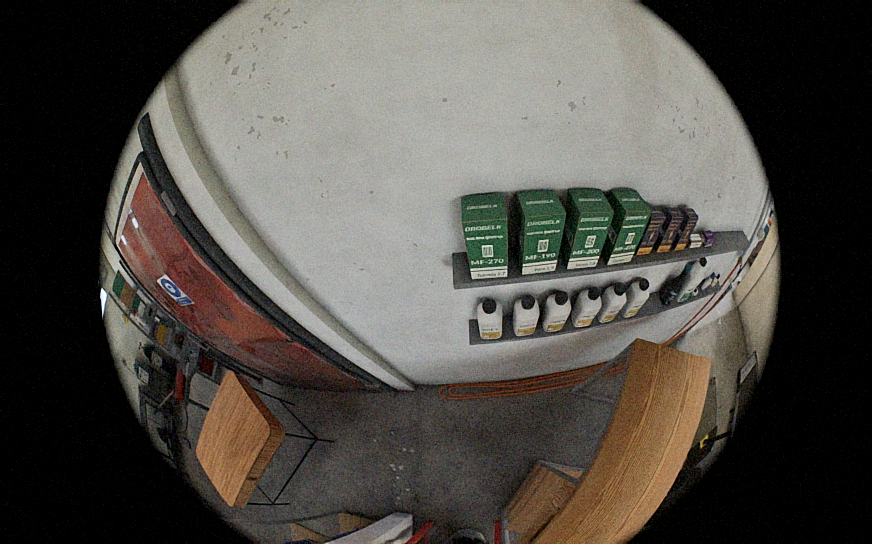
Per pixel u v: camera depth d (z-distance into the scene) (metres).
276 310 0.730
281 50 0.204
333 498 1.133
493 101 0.318
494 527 0.828
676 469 0.269
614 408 0.603
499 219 0.410
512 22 0.197
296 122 0.329
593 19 0.147
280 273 0.629
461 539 0.799
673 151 0.307
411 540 0.637
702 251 0.430
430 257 0.613
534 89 0.292
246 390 1.101
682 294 0.641
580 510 0.360
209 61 0.141
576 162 0.390
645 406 0.531
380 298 0.766
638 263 0.475
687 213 0.376
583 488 0.423
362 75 0.279
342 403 1.695
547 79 0.273
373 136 0.371
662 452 0.373
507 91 0.302
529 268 0.509
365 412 1.632
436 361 1.247
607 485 0.393
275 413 1.657
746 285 0.957
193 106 0.211
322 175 0.426
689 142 0.269
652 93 0.225
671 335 1.272
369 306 0.808
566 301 0.652
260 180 0.416
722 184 0.302
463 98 0.318
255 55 0.191
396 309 0.817
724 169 0.262
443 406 1.592
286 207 0.482
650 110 0.257
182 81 0.131
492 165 0.415
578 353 1.244
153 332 1.301
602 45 0.188
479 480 1.190
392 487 1.218
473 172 0.429
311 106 0.310
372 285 0.711
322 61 0.245
